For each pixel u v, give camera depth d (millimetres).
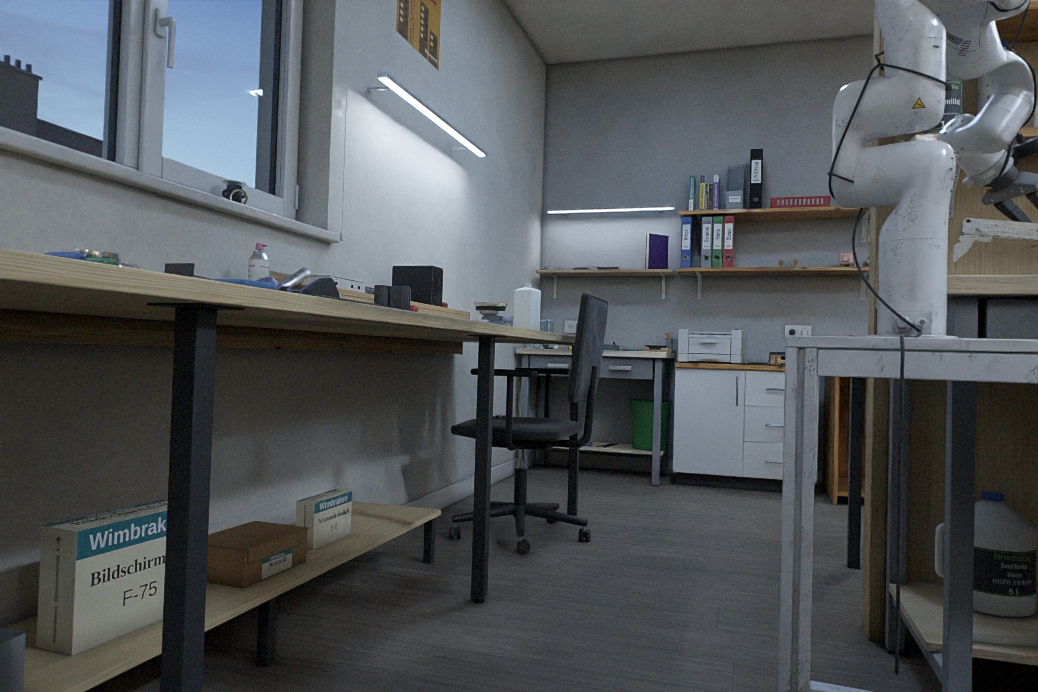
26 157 1442
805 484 976
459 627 1946
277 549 1776
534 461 4914
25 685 1169
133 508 1478
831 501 3873
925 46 1087
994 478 1869
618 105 4871
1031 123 1868
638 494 3939
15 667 1114
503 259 4245
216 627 1895
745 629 1994
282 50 2427
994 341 903
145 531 1425
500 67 4120
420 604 2114
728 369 4584
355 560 2538
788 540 982
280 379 2242
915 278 1090
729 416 4163
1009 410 1863
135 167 1852
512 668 1701
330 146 2479
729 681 1666
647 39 4579
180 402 1007
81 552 1296
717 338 4236
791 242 4522
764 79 4598
